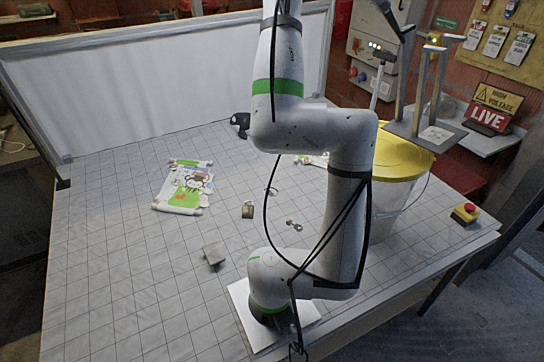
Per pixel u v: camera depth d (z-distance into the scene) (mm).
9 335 1730
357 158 654
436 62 1868
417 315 1764
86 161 1551
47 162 1307
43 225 1946
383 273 1032
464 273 1806
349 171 665
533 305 1793
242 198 1322
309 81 1963
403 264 1057
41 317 1805
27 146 1643
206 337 888
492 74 1605
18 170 1674
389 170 883
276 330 890
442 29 1767
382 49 2023
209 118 1794
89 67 1359
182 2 3318
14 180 1696
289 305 883
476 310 1778
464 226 1167
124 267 1073
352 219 708
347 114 647
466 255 1099
